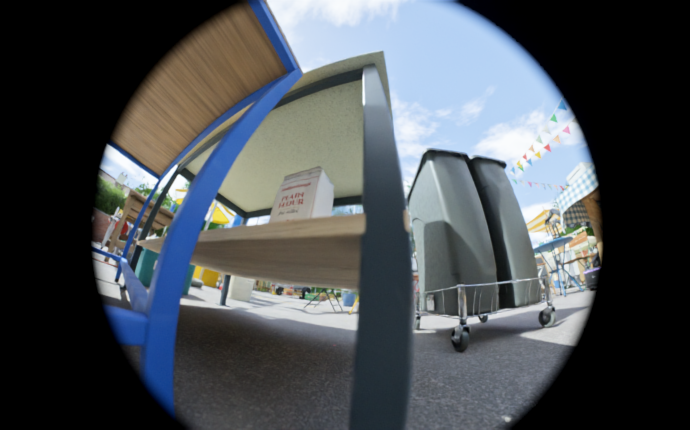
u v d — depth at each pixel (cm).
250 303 136.3
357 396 6.6
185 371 14.2
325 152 62.3
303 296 508.3
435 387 20.3
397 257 9.5
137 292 10.2
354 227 11.2
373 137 14.9
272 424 10.9
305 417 13.4
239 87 29.3
